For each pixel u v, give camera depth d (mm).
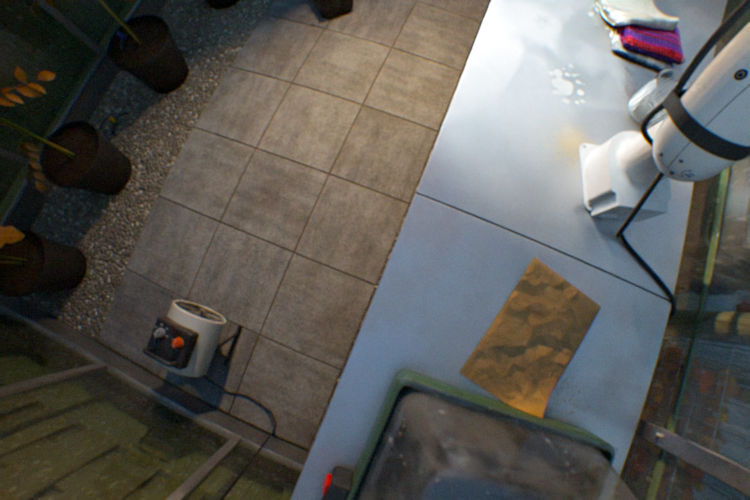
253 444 1159
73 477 857
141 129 1477
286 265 1381
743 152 251
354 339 1341
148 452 1083
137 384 1184
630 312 530
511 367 515
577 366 517
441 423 481
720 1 638
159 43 1274
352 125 1479
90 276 1367
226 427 1184
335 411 506
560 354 518
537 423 442
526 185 562
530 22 618
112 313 1342
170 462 1089
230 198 1424
